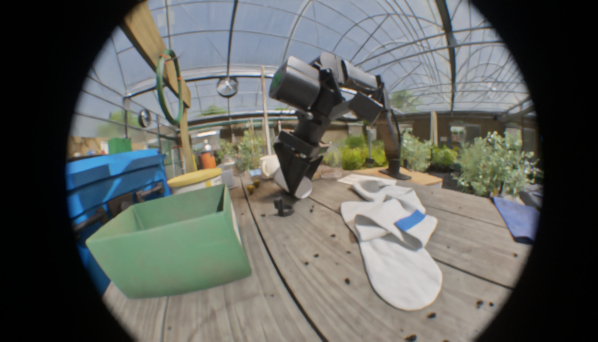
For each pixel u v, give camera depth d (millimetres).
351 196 259
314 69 166
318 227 172
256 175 559
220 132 5900
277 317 59
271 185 391
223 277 81
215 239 77
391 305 53
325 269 103
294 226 180
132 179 233
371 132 15716
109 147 726
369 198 216
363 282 81
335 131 9937
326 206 233
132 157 266
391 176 519
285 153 243
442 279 51
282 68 152
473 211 101
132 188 230
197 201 144
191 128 4654
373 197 211
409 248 98
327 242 141
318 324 53
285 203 259
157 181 374
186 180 171
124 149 1105
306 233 162
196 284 66
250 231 171
